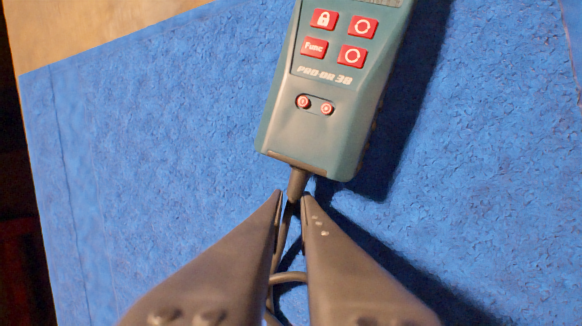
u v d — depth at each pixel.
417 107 0.141
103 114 0.201
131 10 0.196
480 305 0.136
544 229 0.127
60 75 0.212
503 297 0.133
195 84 0.178
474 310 0.137
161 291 0.060
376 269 0.075
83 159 0.209
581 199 0.123
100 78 0.201
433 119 0.139
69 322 0.220
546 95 0.126
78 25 0.210
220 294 0.060
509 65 0.129
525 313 0.131
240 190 0.172
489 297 0.135
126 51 0.193
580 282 0.124
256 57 0.165
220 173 0.175
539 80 0.126
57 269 0.221
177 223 0.186
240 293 0.062
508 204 0.131
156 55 0.186
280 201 0.133
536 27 0.126
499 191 0.132
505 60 0.130
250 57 0.166
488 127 0.132
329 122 0.125
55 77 0.214
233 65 0.170
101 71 0.200
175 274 0.067
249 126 0.168
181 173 0.184
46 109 0.218
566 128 0.124
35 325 1.595
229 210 0.175
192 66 0.178
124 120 0.196
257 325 0.058
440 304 0.141
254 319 0.057
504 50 0.130
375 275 0.072
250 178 0.169
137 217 0.196
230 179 0.174
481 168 0.134
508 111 0.130
